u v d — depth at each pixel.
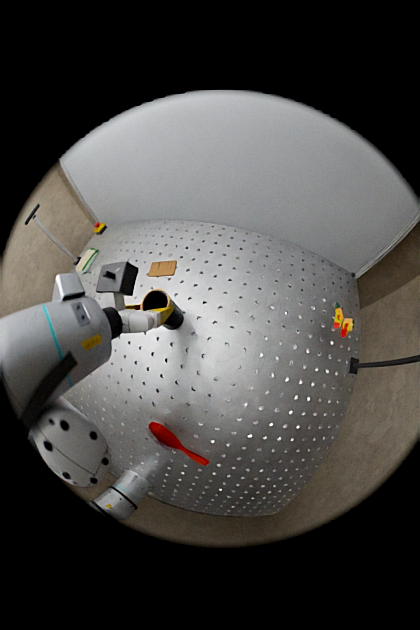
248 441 0.316
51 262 0.483
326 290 0.449
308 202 0.301
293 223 0.410
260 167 0.244
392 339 0.452
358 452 0.297
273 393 0.358
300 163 0.181
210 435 0.323
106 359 0.131
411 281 0.281
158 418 0.334
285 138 0.115
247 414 0.343
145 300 0.310
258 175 0.275
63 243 0.539
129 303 0.435
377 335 0.612
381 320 0.592
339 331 0.405
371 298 0.681
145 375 0.371
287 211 0.372
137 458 0.275
